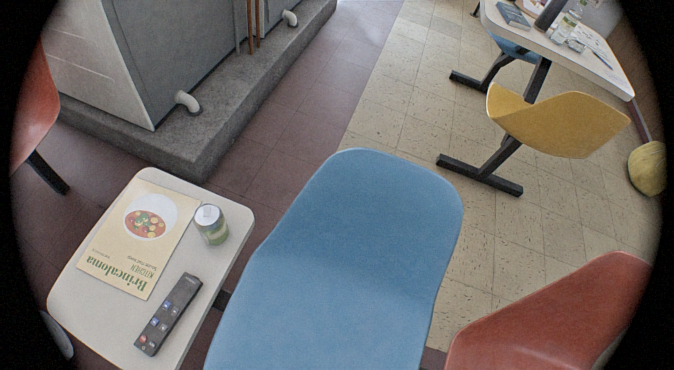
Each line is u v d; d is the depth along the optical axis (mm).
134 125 1160
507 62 1753
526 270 1324
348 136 1590
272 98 1646
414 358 635
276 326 640
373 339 661
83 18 744
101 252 632
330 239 660
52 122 789
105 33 770
